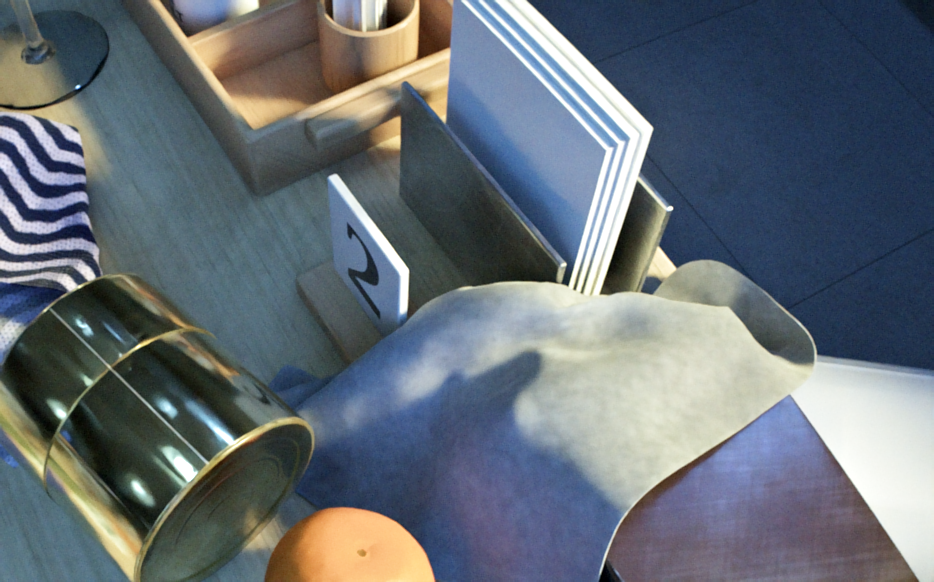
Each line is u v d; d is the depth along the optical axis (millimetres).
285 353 427
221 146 461
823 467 337
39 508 409
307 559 338
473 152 397
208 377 339
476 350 364
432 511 381
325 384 407
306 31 468
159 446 326
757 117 1340
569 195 350
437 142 381
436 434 381
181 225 450
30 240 442
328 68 450
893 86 1359
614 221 360
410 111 386
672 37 1393
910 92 1355
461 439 362
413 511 390
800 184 1300
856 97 1351
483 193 371
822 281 1250
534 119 341
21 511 409
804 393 912
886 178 1302
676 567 328
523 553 350
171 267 443
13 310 437
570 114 319
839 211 1285
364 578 333
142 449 327
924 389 896
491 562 365
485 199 372
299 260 442
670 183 1305
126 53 487
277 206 451
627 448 328
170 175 460
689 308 354
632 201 373
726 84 1361
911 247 1264
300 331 430
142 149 466
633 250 392
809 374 368
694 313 353
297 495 406
